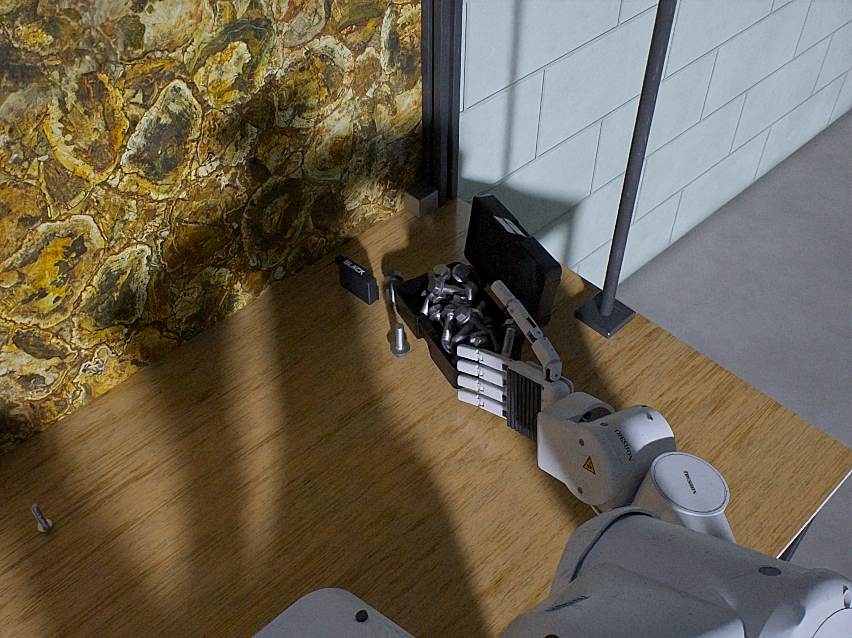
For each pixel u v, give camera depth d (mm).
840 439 2034
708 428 1125
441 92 1265
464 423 1132
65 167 954
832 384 2141
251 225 1197
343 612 316
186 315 1201
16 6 829
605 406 968
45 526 1028
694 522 830
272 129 1132
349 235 1356
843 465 1086
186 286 1173
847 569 1819
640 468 900
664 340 1224
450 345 1174
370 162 1300
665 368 1191
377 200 1359
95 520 1043
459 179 1616
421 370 1191
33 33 853
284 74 1098
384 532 1029
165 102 999
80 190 982
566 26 1588
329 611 318
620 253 1156
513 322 1165
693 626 417
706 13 1910
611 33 1699
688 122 2135
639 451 898
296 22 1069
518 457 1097
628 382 1175
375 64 1200
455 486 1070
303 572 997
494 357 1077
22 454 1106
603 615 416
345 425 1132
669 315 2297
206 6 970
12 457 1103
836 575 439
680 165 2235
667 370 1188
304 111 1155
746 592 434
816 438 1113
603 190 2023
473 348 1105
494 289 1047
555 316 1256
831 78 2633
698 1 1859
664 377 1180
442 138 1323
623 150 1986
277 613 965
